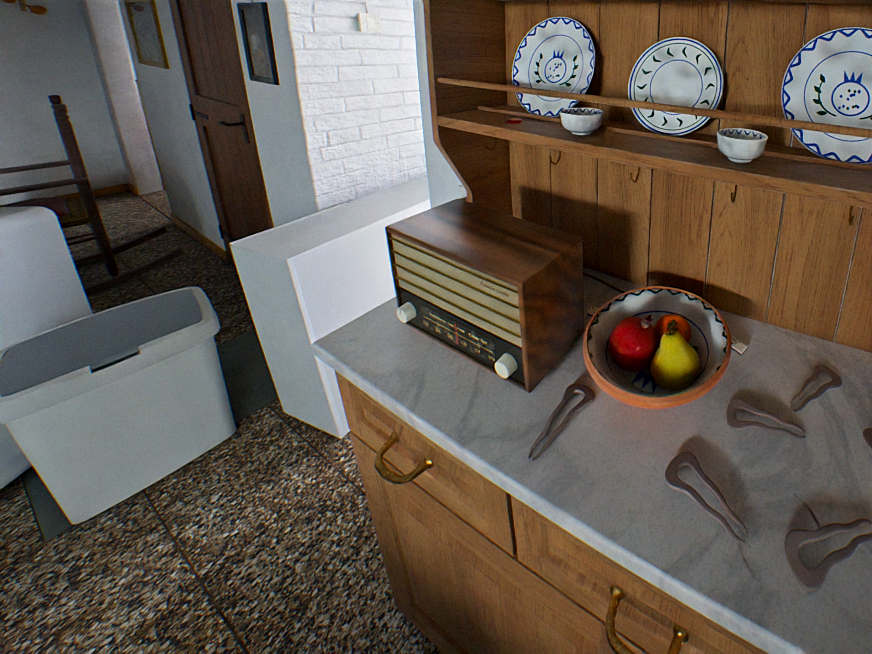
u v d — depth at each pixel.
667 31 0.714
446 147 0.759
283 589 0.836
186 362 1.040
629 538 0.384
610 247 0.861
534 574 0.487
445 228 0.628
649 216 0.805
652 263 0.824
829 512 0.418
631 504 0.417
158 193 2.822
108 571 0.823
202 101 1.788
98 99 2.628
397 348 0.610
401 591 0.732
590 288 0.826
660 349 0.575
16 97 2.306
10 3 2.225
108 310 1.048
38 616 0.741
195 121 1.883
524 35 0.847
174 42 1.813
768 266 0.721
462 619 0.631
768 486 0.445
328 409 1.161
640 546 0.378
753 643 0.324
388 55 1.656
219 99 1.723
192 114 1.859
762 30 0.648
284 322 1.124
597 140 0.622
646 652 0.434
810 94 0.613
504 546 0.502
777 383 0.602
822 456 0.484
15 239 0.971
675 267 0.803
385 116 1.676
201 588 0.818
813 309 0.701
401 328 0.655
